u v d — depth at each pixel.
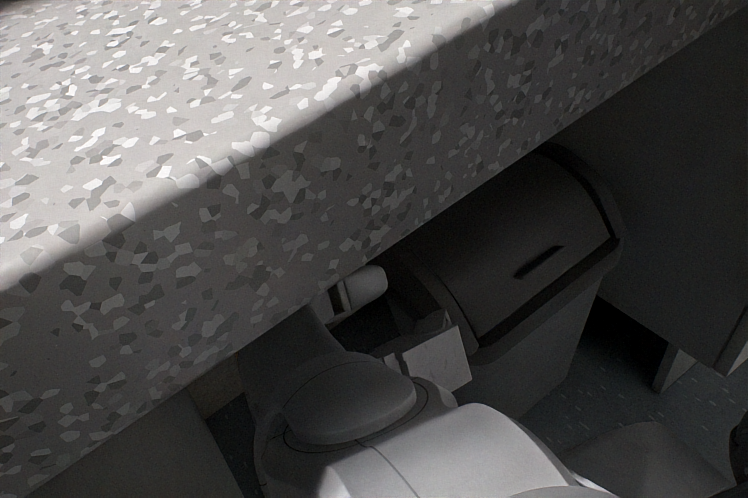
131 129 0.088
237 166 0.080
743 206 0.623
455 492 0.095
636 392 0.961
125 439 0.447
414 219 0.112
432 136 0.101
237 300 0.094
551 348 0.831
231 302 0.094
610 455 0.236
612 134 0.711
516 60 0.104
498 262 0.675
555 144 0.749
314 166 0.088
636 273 0.821
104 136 0.088
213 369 1.023
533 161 0.747
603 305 1.087
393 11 0.098
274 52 0.097
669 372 0.896
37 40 0.120
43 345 0.077
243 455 1.020
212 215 0.082
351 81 0.086
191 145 0.081
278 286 0.098
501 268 0.675
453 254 0.669
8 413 0.080
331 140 0.087
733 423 0.902
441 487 0.096
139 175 0.079
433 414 0.135
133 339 0.086
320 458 0.131
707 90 0.582
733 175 0.611
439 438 0.108
